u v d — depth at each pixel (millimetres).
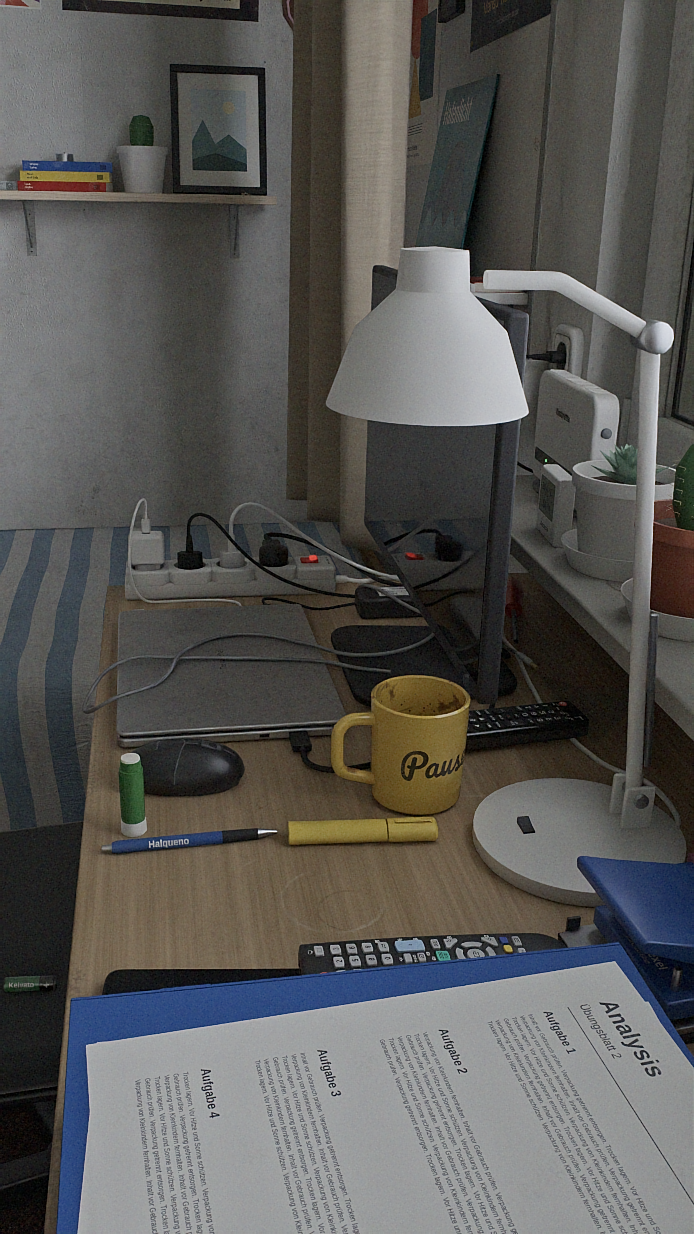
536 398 1525
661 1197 475
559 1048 559
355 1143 499
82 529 2608
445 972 617
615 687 1175
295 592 1412
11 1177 1291
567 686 1175
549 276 709
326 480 1824
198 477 2720
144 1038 558
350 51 1467
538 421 1388
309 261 1824
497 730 1024
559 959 630
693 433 1214
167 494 2723
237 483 2742
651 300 1290
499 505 867
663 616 923
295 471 1953
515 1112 518
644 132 1287
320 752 1023
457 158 1841
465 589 953
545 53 1482
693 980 690
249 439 2706
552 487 1163
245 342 2619
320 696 1094
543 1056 553
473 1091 530
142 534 1373
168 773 932
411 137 2251
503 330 702
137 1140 497
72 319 2534
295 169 1775
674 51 1205
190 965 737
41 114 2366
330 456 1808
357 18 1448
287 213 2527
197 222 2501
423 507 1094
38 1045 1012
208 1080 532
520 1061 549
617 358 1384
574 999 593
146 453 2677
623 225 1324
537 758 1022
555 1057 553
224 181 2431
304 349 1876
